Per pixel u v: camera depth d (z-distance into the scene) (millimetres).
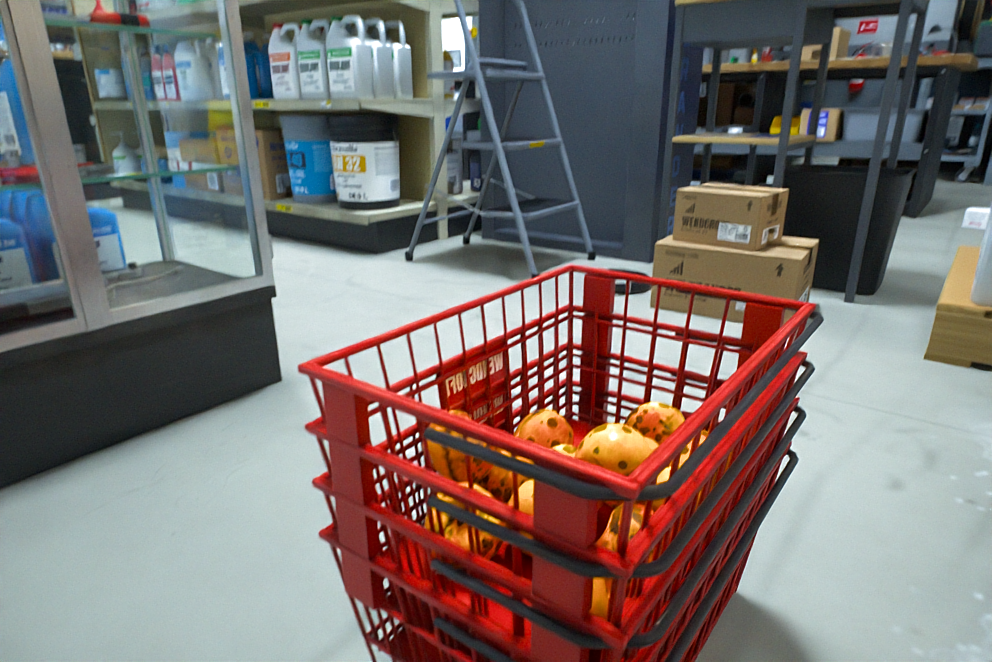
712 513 521
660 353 1580
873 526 932
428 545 491
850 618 766
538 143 2287
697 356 1560
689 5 2013
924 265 2416
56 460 1093
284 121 2722
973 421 1236
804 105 6922
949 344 1493
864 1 1739
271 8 2924
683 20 2037
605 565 387
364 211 2624
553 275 815
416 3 2515
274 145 2898
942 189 4501
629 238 2483
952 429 1207
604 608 485
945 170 5741
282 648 728
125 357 1149
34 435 1058
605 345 848
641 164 2369
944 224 3219
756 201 1703
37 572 849
